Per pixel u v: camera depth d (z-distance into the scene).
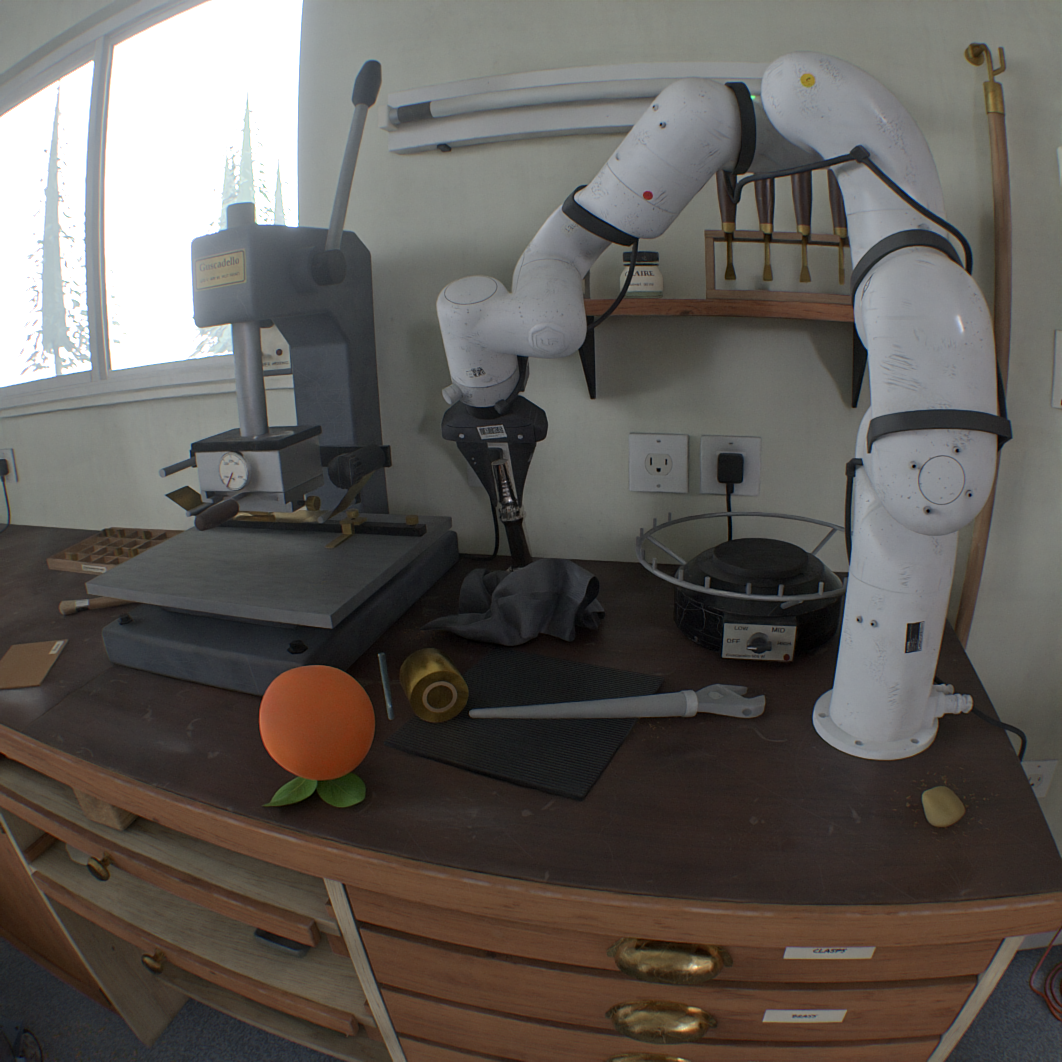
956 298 0.404
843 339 0.905
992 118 0.712
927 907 0.403
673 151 0.557
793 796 0.545
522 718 0.677
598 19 0.831
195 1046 1.016
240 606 0.708
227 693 0.726
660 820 0.532
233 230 0.714
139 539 1.213
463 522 1.126
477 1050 0.633
